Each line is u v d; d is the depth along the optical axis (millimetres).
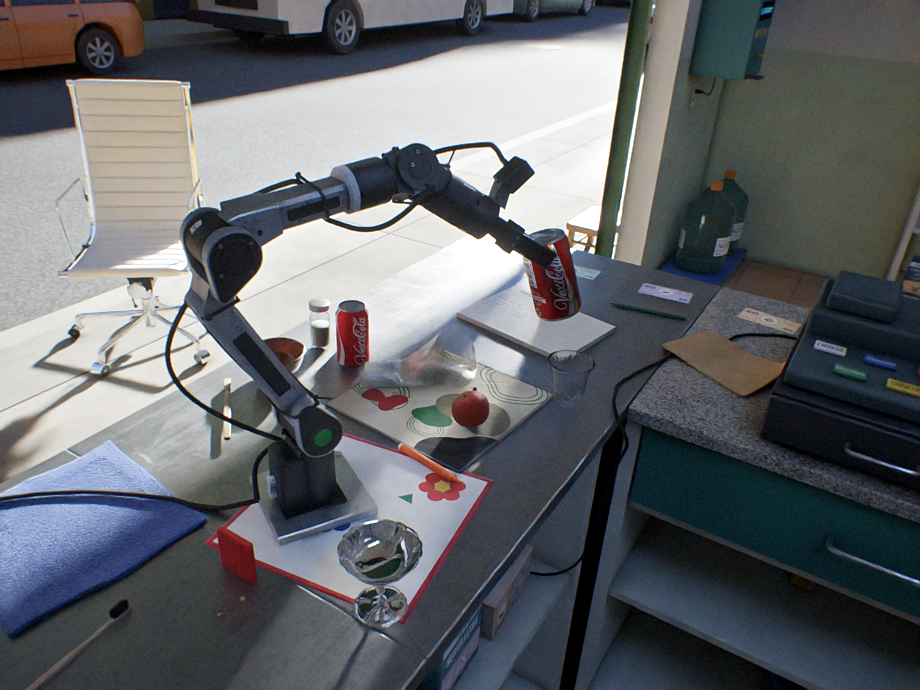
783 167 4209
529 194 5456
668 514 1385
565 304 1021
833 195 4129
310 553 969
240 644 841
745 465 1258
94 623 857
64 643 831
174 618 868
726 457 1271
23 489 1042
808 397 1189
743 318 1656
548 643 1640
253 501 1012
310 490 1011
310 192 834
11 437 2630
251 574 909
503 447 1192
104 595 893
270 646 841
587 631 1630
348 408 1263
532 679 1721
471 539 1006
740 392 1368
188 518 1008
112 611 859
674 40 3321
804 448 1199
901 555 1173
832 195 4132
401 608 892
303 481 1001
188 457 1131
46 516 1000
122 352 3183
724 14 3359
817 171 4124
